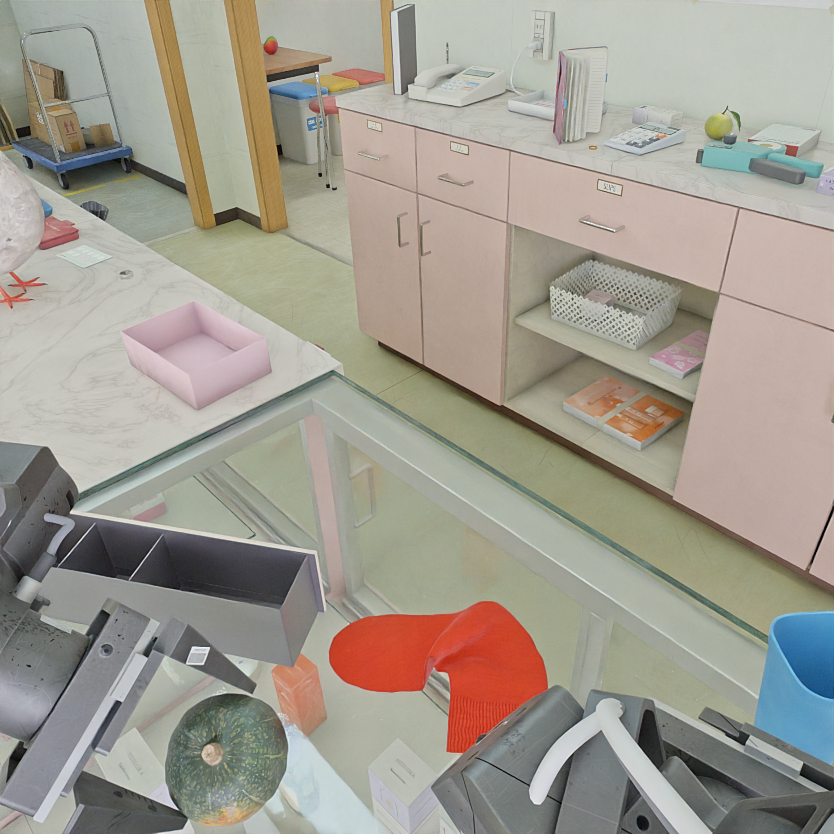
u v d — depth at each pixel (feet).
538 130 6.011
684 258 5.194
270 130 11.443
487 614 1.893
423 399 8.116
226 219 12.678
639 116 6.002
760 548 6.067
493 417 7.791
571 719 0.941
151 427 2.748
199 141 11.798
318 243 11.813
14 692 1.146
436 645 1.780
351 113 7.235
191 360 3.120
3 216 3.338
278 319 9.770
